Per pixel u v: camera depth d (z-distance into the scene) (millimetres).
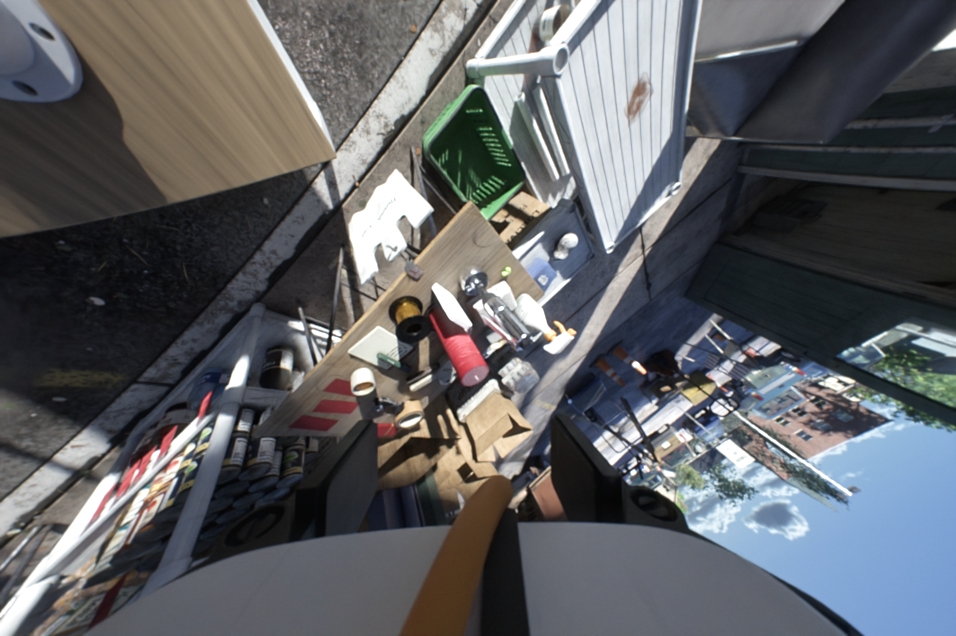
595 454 83
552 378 3348
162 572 565
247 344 1006
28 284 914
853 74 1044
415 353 780
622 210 1120
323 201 1062
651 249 2452
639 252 2392
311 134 380
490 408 2055
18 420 1132
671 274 2984
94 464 1363
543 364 2966
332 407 761
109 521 931
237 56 322
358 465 90
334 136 960
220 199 939
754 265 2730
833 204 2822
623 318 3168
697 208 2360
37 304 947
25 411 1121
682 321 4269
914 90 1504
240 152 364
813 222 2832
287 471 896
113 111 316
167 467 890
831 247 2687
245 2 307
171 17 298
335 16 819
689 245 2733
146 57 305
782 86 1151
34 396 1101
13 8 272
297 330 1262
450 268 644
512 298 750
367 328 643
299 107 361
